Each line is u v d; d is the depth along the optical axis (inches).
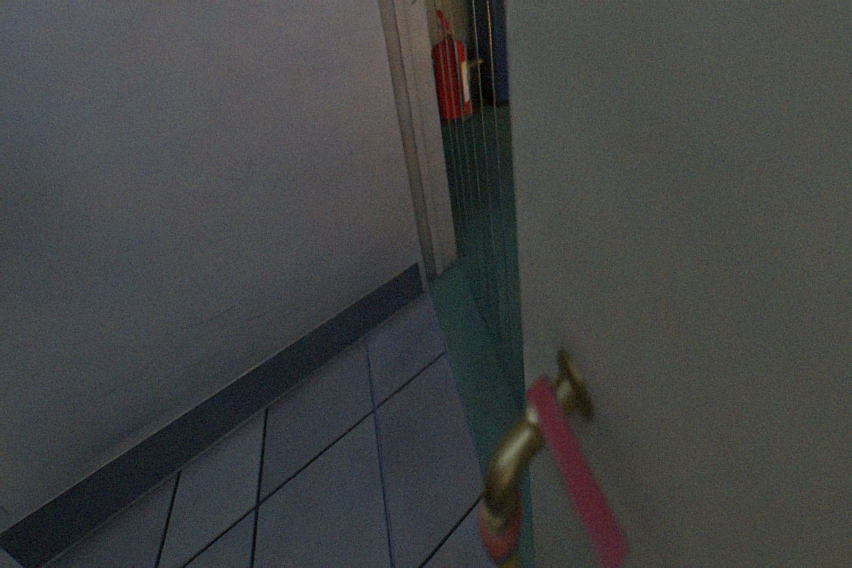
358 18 40.26
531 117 10.10
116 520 35.61
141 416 35.21
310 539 34.69
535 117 9.87
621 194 7.06
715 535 6.51
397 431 41.88
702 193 5.30
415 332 51.61
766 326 4.78
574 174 8.56
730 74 4.56
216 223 35.69
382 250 49.46
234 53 33.53
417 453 40.22
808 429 4.53
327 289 45.31
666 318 6.57
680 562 7.68
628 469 8.96
